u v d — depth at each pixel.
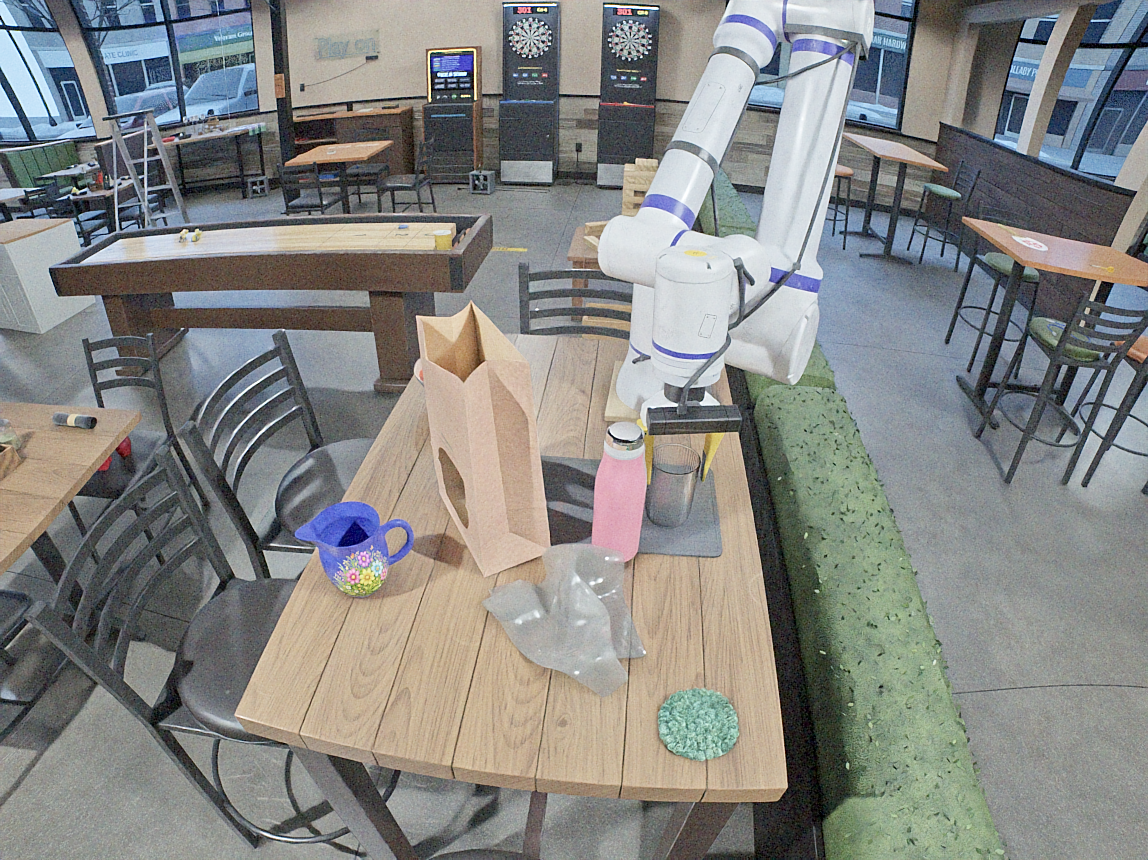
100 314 4.303
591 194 6.775
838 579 1.446
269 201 6.893
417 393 1.351
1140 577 2.175
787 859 1.150
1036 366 3.860
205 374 3.470
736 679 0.788
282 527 1.442
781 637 1.557
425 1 6.235
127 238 3.496
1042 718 1.676
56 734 1.552
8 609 1.421
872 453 2.957
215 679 1.032
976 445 3.025
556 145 6.973
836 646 1.298
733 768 0.678
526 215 6.035
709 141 0.940
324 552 0.829
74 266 2.965
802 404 2.078
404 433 1.230
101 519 1.003
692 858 0.895
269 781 1.547
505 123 6.643
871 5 0.888
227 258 2.883
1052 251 2.750
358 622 0.851
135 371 3.375
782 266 1.033
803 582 1.520
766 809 1.394
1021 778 1.515
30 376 3.469
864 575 1.446
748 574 0.945
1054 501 2.626
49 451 1.594
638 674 0.797
